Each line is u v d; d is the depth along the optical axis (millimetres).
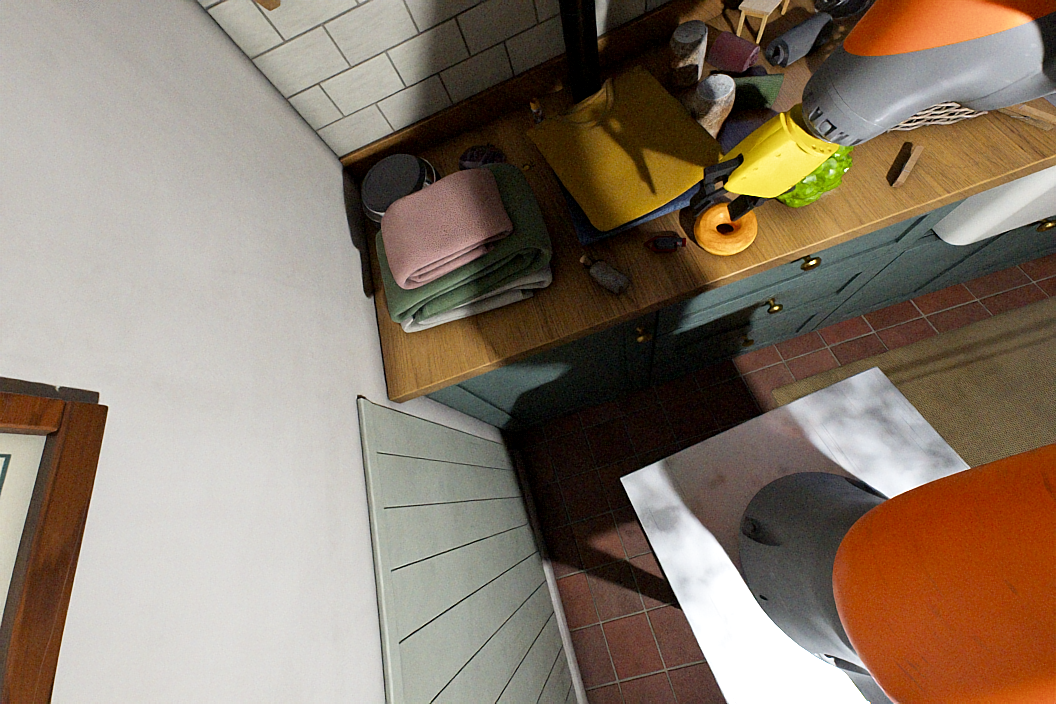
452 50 821
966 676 219
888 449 598
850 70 401
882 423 611
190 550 367
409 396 789
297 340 597
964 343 1345
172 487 370
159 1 592
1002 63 343
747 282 837
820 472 602
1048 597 194
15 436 287
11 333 311
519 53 862
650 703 1231
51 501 283
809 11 846
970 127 682
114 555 319
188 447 395
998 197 765
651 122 778
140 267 416
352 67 802
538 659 1034
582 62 812
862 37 389
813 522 475
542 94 949
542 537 1438
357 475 617
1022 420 1246
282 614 427
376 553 584
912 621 237
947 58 351
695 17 893
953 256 1068
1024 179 720
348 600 515
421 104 901
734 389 1473
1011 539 211
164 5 599
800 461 619
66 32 443
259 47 736
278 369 540
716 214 703
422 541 713
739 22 845
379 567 577
